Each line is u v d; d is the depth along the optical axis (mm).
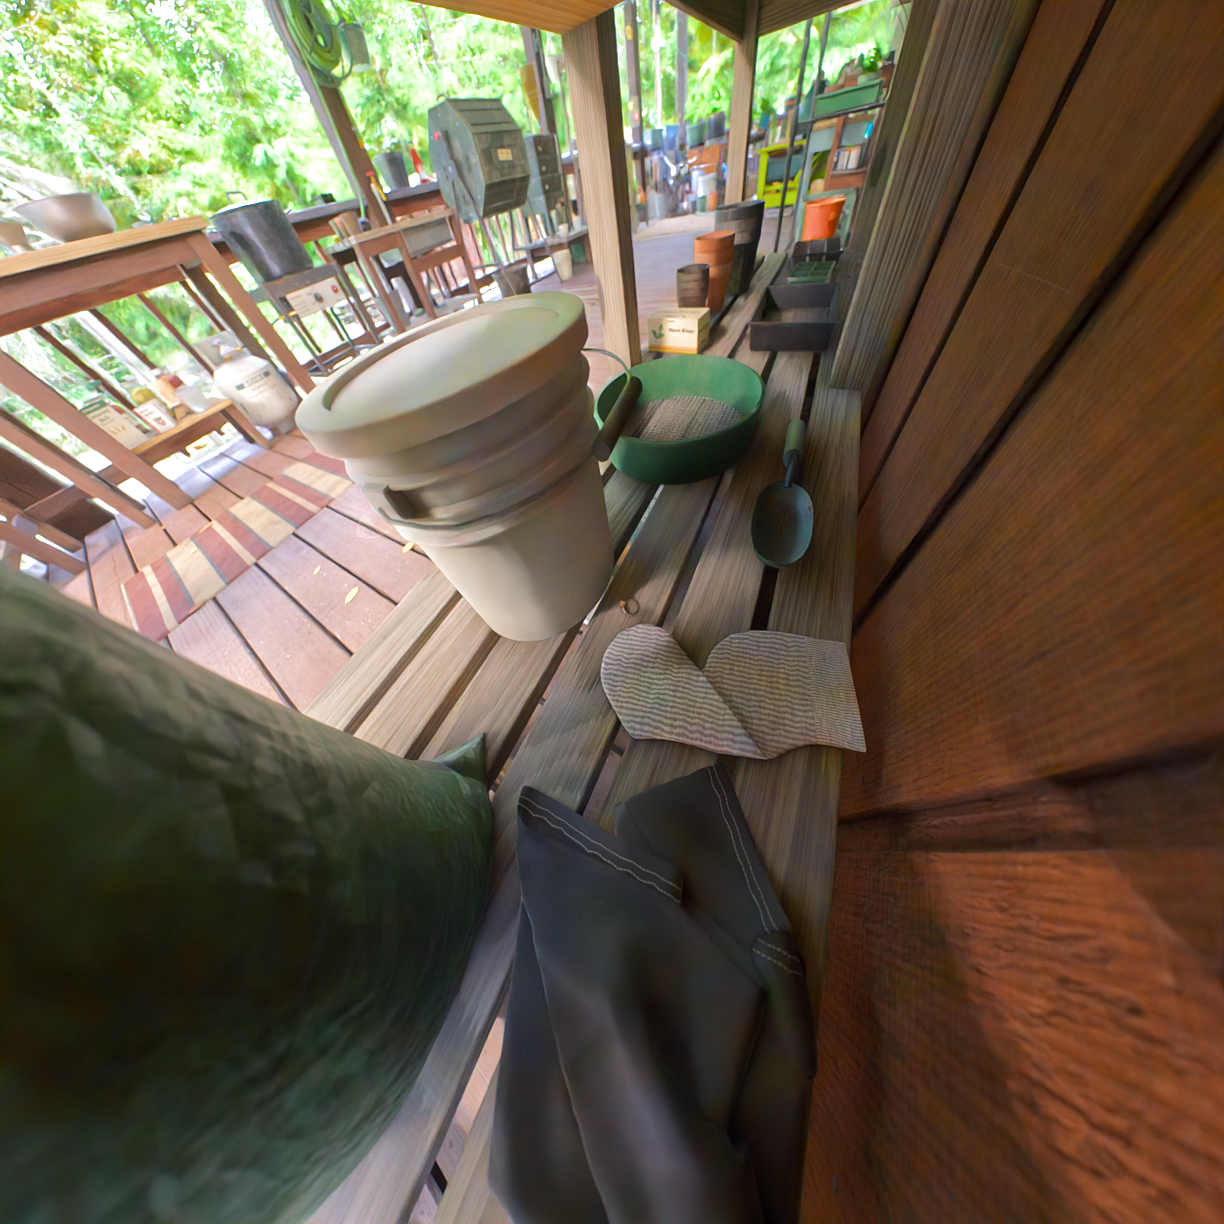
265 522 1168
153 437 1357
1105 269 150
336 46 1717
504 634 358
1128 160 147
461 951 187
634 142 4635
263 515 1207
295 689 683
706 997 165
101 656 84
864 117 2306
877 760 252
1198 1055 68
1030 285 204
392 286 2319
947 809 179
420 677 357
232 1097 85
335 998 114
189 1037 78
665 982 176
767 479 452
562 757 282
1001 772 141
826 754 248
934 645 219
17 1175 55
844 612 315
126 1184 67
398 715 334
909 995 155
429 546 238
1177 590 95
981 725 160
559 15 382
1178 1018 72
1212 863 74
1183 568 95
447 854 193
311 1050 105
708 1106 143
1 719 64
